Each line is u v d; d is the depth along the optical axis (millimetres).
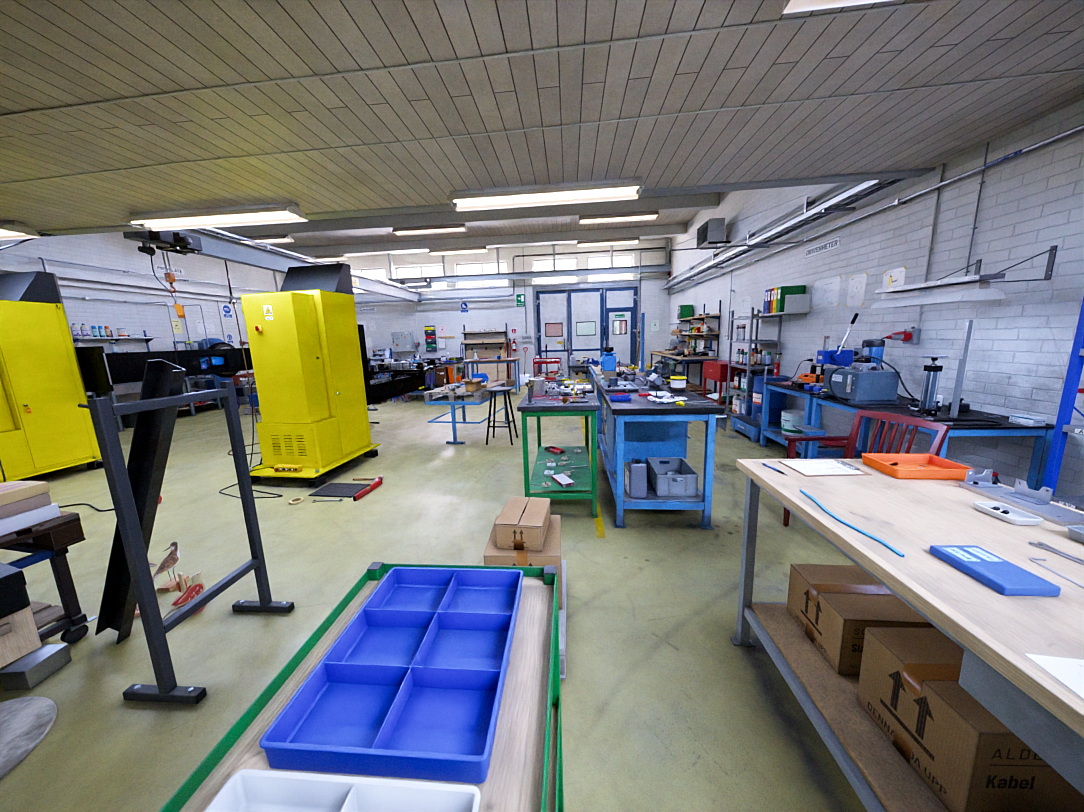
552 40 1503
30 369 3977
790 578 1523
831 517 1062
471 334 11133
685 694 1429
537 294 10756
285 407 3731
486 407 7453
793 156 2601
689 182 2982
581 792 1137
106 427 1290
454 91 1789
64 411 4222
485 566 852
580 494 2828
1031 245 2306
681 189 3070
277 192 2901
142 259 7355
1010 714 620
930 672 978
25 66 1564
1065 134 2100
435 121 2028
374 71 1619
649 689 1454
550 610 740
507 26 1429
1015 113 2183
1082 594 740
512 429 5602
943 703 910
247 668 1617
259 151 2283
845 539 952
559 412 2726
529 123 2077
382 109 1909
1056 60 1752
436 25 1413
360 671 589
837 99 1970
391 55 1553
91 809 1149
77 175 2501
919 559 862
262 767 486
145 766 1257
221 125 2006
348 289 4177
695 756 1222
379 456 4515
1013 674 597
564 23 1424
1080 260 2092
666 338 10651
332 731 524
